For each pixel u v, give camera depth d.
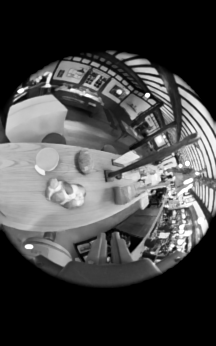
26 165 0.207
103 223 1.344
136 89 2.150
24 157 0.203
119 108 3.717
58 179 0.308
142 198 0.818
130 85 1.976
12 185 0.122
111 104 3.705
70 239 0.792
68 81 1.281
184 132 1.245
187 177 0.110
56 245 0.153
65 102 1.364
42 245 0.089
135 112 2.746
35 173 0.236
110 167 0.555
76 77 1.176
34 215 0.163
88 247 0.792
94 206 0.375
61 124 0.850
